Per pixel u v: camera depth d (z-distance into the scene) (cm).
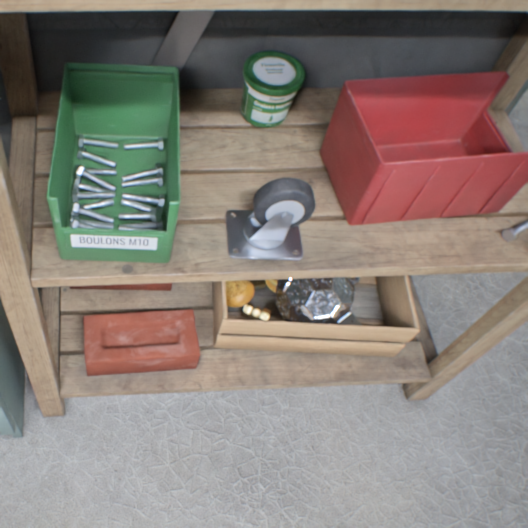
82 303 118.0
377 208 75.5
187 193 80.8
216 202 80.1
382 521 110.3
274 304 118.4
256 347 112.2
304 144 86.0
